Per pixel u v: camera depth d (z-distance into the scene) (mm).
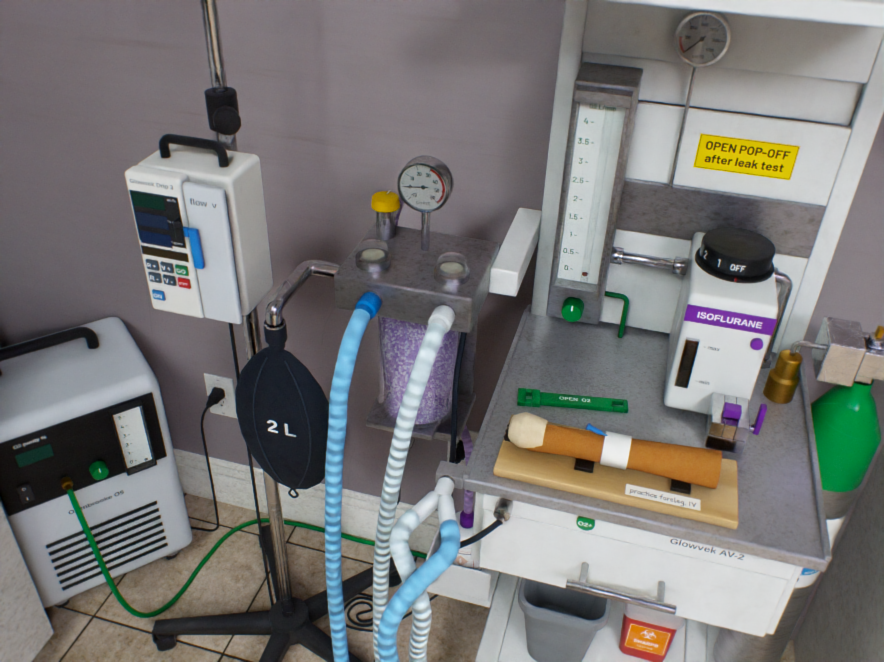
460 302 1030
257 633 1643
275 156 1444
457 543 940
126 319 1778
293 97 1370
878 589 1324
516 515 1055
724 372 1074
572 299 1182
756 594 1017
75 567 1658
